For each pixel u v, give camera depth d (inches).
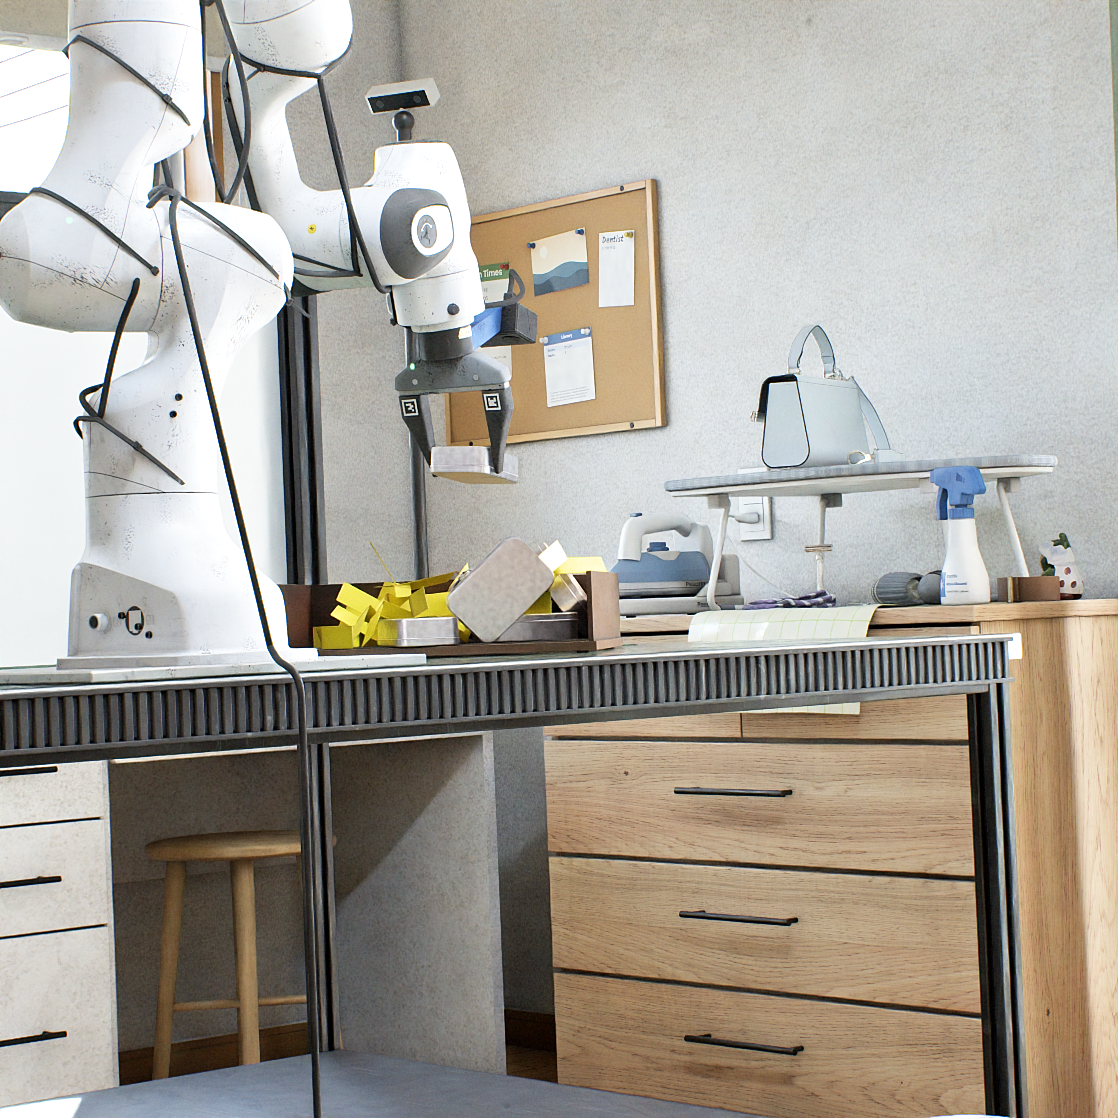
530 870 195.59
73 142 87.80
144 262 87.23
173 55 87.95
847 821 149.47
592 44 189.34
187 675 82.46
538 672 89.39
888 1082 147.50
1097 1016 148.04
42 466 133.52
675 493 161.18
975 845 107.13
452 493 201.64
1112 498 156.52
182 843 174.35
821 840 150.95
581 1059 166.27
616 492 188.15
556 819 167.69
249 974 171.44
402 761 186.74
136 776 184.91
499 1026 180.06
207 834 181.05
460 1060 182.46
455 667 88.63
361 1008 190.64
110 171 86.96
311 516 142.43
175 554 85.98
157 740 79.68
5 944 155.38
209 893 190.59
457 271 104.80
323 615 113.64
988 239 163.10
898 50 168.24
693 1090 158.92
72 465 134.62
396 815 187.33
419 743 185.30
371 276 101.34
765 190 176.98
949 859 144.03
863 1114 148.90
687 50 182.25
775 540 176.75
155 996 187.28
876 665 100.02
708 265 181.04
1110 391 156.52
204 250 88.15
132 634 85.98
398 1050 187.53
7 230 86.65
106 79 87.45
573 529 191.57
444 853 183.44
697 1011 158.57
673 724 159.73
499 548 103.61
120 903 185.77
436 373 106.82
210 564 85.92
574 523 191.48
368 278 102.05
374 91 134.70
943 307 165.81
